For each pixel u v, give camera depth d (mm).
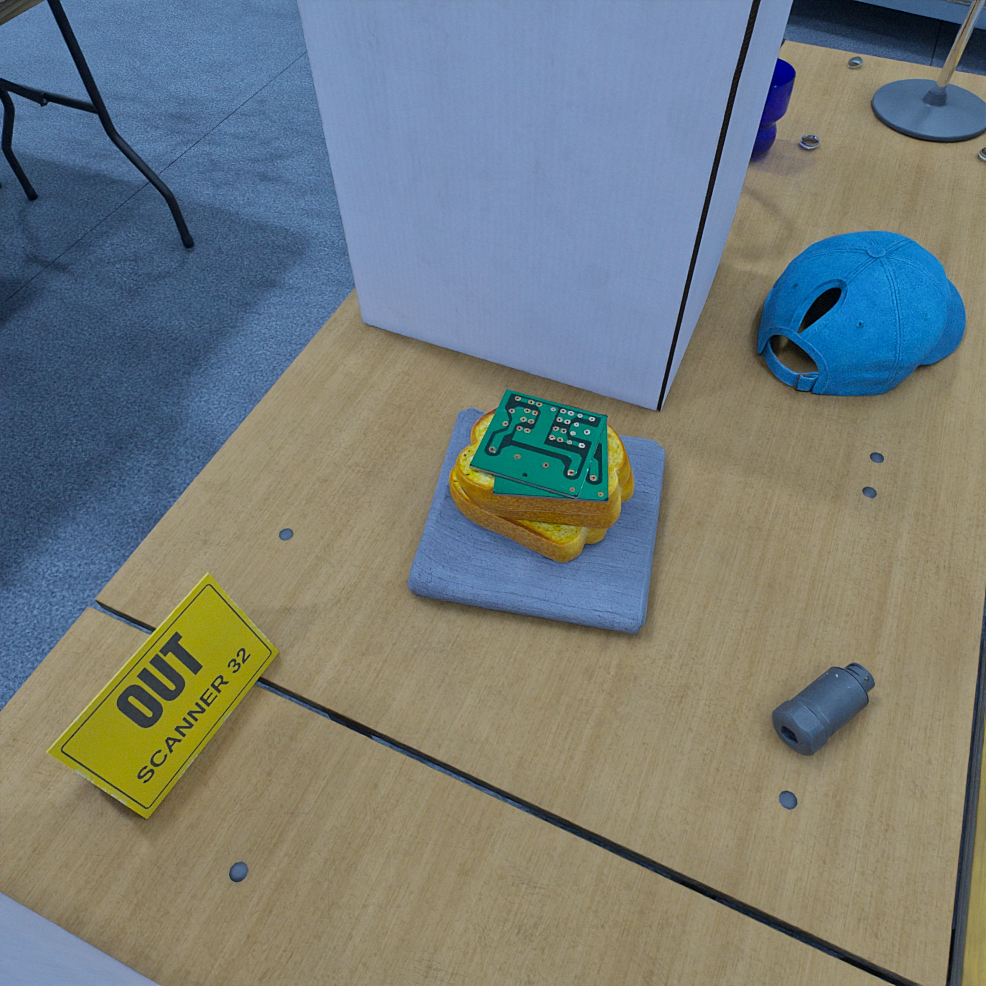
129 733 530
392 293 795
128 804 539
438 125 620
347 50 603
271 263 2043
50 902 524
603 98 549
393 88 611
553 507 606
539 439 620
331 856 538
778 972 494
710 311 853
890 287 723
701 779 564
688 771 567
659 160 567
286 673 617
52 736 591
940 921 509
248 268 2033
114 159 2343
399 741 584
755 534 685
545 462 606
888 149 1031
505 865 533
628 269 652
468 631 635
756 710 593
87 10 2937
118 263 2055
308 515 705
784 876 526
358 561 676
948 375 791
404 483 724
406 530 693
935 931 505
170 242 2103
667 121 543
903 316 723
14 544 1546
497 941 506
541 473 599
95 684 614
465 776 577
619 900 519
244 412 1740
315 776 570
